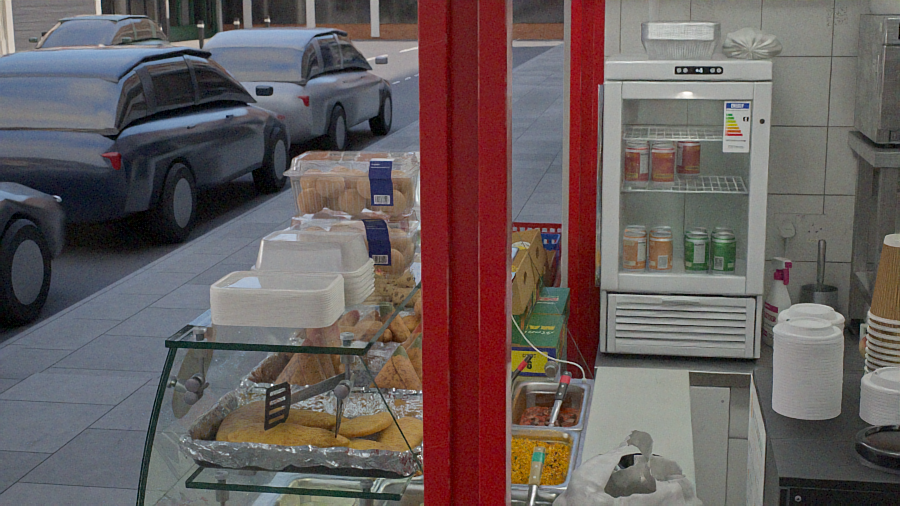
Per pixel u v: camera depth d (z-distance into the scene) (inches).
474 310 58.30
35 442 202.50
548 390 117.79
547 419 113.73
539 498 92.63
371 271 74.94
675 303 133.80
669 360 135.51
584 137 149.19
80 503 178.19
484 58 54.91
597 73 146.48
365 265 74.09
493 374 57.78
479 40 54.79
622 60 130.19
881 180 125.96
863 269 142.91
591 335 152.98
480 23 54.63
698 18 143.35
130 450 198.64
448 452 58.94
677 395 110.23
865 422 62.30
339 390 64.71
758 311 132.98
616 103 130.47
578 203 149.96
